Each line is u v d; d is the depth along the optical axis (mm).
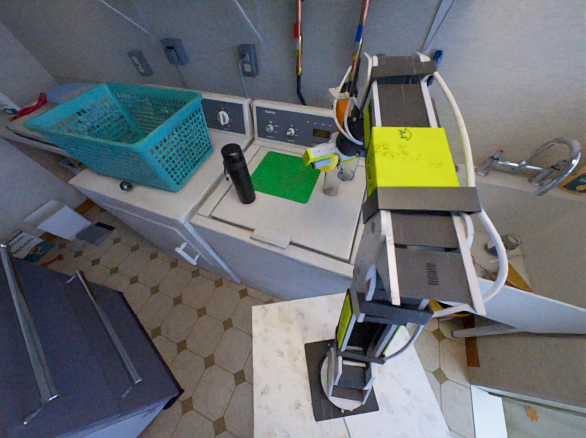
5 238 1575
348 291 267
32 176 1615
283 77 937
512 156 853
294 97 993
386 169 176
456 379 1144
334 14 706
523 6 558
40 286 935
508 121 766
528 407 1066
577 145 627
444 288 136
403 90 220
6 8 1207
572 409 747
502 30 602
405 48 709
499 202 909
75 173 1708
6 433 491
